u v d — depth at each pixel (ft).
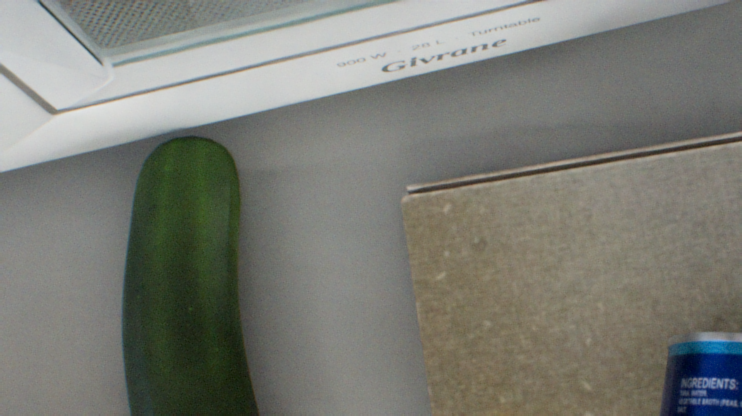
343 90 2.192
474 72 2.309
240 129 2.305
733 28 2.310
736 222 2.174
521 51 2.313
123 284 2.275
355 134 2.300
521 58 2.311
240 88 2.094
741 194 2.179
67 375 2.258
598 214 2.180
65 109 2.019
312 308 2.263
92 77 1.943
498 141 2.293
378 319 2.259
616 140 2.289
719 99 2.295
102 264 2.280
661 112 2.294
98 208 2.293
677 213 2.177
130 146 2.305
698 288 2.161
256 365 2.253
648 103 2.296
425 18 2.006
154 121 2.140
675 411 1.932
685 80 2.300
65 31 1.825
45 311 2.272
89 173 2.301
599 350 2.152
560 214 2.181
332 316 2.261
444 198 2.189
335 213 2.283
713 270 2.165
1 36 1.770
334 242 2.277
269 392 2.247
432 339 2.160
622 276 2.166
